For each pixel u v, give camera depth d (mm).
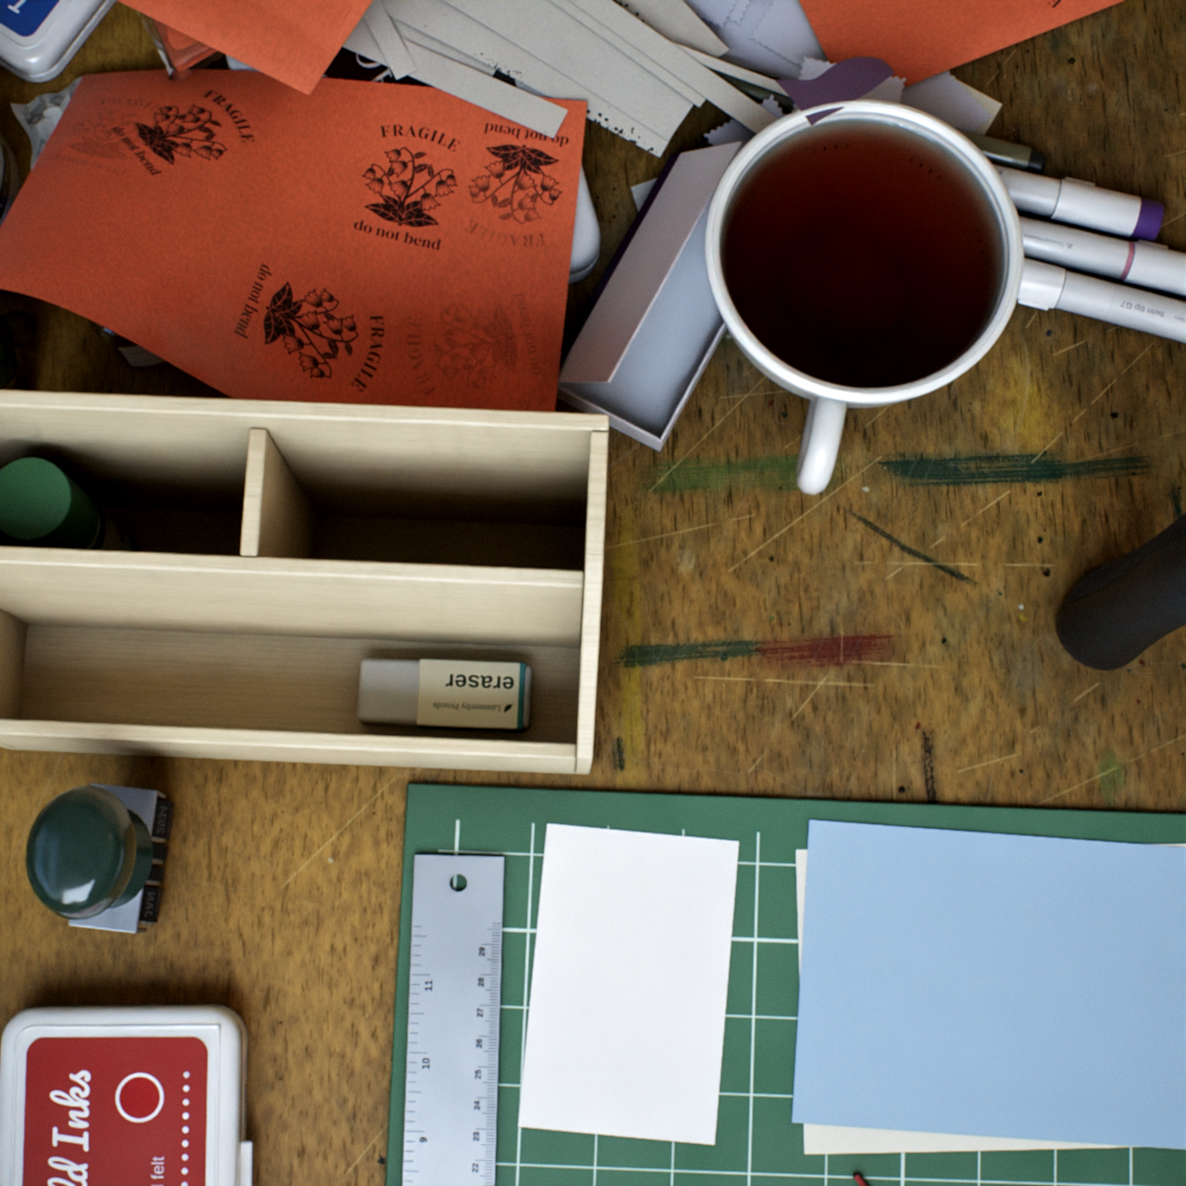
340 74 668
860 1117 624
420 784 642
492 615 588
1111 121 692
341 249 647
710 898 636
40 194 622
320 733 592
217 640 648
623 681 653
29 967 633
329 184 652
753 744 649
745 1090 626
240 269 626
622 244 664
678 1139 622
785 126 623
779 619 657
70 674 646
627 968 632
